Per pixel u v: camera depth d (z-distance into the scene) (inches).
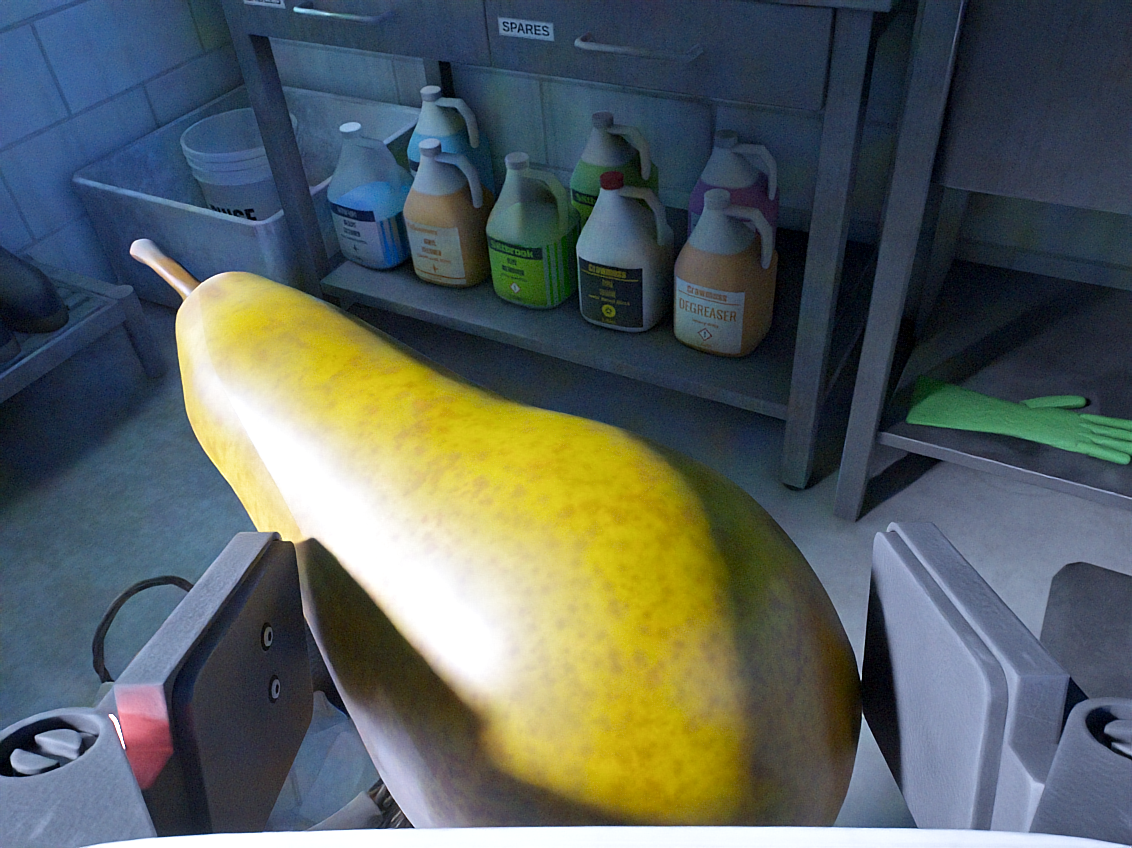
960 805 4.03
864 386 54.20
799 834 2.64
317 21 58.48
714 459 66.55
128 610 60.00
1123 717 3.63
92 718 3.69
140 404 76.32
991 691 3.74
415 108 88.49
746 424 69.12
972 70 42.62
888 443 57.08
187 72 90.46
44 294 69.55
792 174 74.59
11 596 61.64
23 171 79.09
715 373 62.56
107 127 84.69
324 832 2.70
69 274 77.30
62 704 55.00
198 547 63.73
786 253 73.25
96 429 74.26
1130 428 54.79
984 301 66.15
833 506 62.32
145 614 59.64
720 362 63.42
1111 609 54.06
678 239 76.08
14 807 3.22
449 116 77.21
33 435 74.26
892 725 4.89
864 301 67.61
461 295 72.11
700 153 77.44
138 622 59.19
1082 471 53.13
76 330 71.07
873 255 72.14
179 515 66.22
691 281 60.98
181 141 81.81
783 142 73.33
